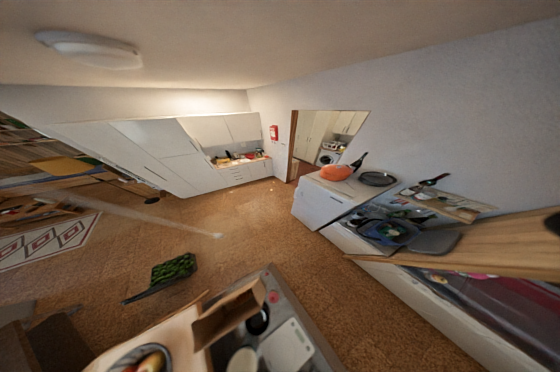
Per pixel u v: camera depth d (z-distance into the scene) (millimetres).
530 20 394
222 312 662
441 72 577
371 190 874
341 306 1146
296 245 1652
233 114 1783
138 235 1847
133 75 890
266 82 1324
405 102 719
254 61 683
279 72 932
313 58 665
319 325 1051
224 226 1945
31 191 2779
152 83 1193
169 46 488
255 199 2484
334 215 1038
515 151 559
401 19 370
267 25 378
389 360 900
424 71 609
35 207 1938
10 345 799
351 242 1198
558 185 532
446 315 797
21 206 1996
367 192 856
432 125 695
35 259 1581
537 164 539
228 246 1665
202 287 1294
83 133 1162
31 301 1206
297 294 1226
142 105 1498
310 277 1345
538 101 465
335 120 2580
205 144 1967
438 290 716
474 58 504
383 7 320
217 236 343
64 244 1749
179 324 526
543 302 668
